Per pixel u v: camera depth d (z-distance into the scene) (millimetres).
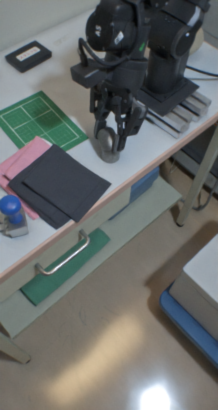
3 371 1210
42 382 1197
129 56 550
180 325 1152
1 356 1235
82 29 920
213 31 1075
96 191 648
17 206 543
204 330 1144
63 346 1260
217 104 788
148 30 550
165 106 715
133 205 1319
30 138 716
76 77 548
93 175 661
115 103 610
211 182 1523
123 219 1286
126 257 1443
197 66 855
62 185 628
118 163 694
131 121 602
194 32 622
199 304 1051
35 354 1243
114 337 1281
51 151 652
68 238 685
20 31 862
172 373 1224
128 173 682
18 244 597
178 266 1430
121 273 1407
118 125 629
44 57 838
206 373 1226
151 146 719
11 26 834
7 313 1100
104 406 1164
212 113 773
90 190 644
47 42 886
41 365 1225
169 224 1530
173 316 1165
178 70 711
